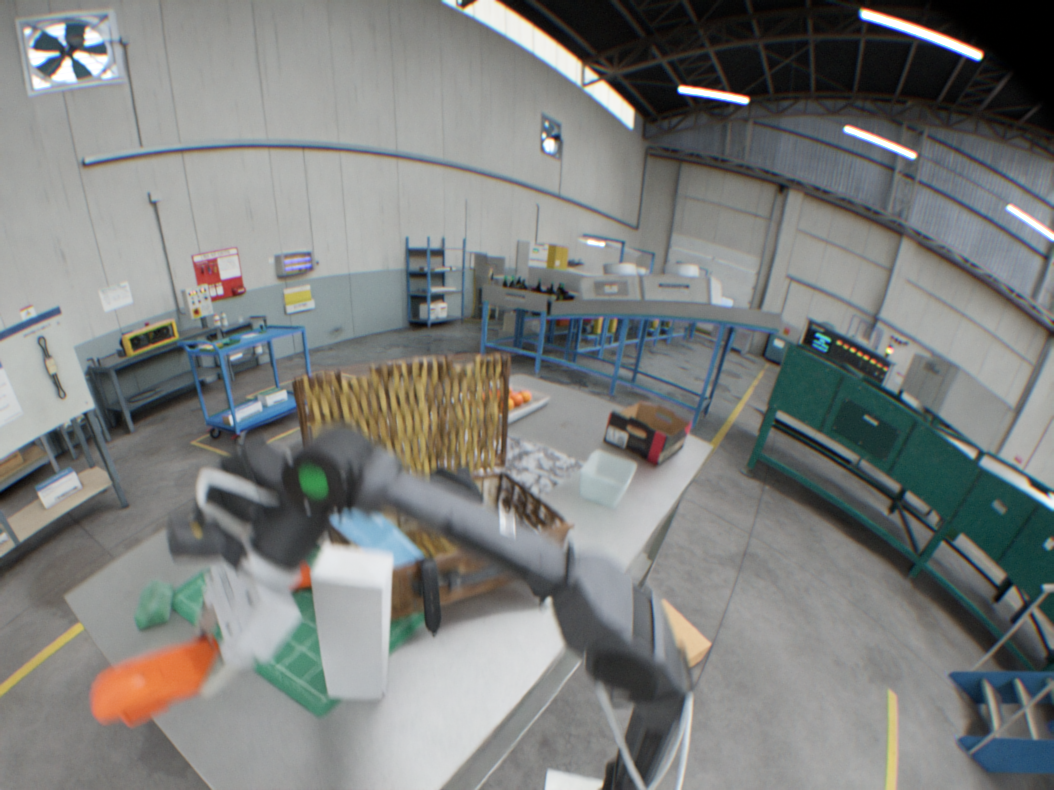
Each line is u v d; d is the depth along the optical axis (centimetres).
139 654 77.1
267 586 38.6
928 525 243.5
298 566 39.5
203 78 162.9
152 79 139.5
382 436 72.6
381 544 64.0
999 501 111.8
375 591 48.2
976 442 108.6
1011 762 100.4
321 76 213.0
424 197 436.8
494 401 74.2
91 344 332.6
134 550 96.9
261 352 459.1
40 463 330.9
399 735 64.9
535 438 121.5
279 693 70.3
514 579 32.6
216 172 268.3
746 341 759.6
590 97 367.4
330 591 49.5
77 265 262.0
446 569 72.2
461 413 74.5
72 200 206.6
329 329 523.9
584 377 431.0
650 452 112.0
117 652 77.8
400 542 65.8
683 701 34.0
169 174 242.6
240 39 134.0
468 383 70.2
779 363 805.3
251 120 232.7
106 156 186.6
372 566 49.1
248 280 397.9
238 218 328.4
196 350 277.9
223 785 61.7
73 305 289.8
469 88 292.7
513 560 31.3
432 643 74.5
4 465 311.8
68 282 268.9
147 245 292.9
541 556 30.6
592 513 96.4
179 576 89.2
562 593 31.7
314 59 188.1
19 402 178.0
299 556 38.5
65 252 243.7
